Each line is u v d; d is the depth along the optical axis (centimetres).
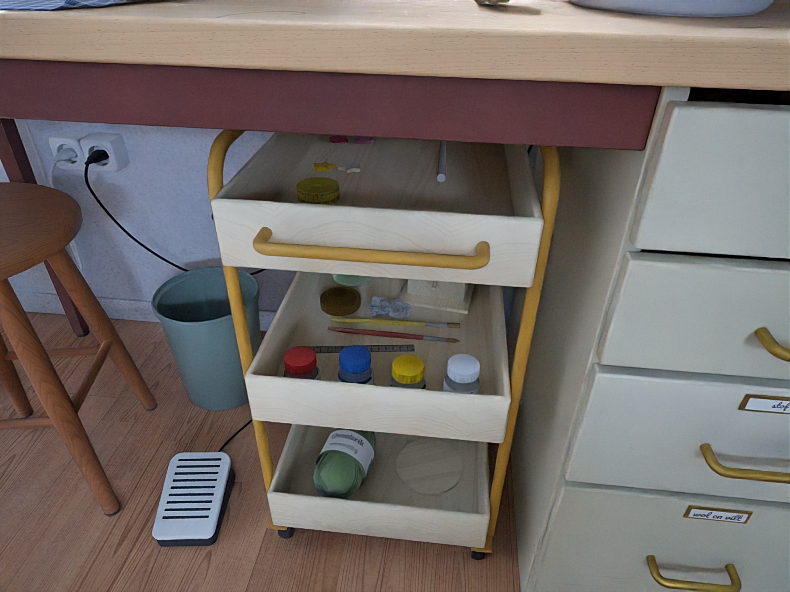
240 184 55.0
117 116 44.3
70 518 88.2
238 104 42.6
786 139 37.3
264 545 84.9
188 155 106.9
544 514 67.1
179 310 107.6
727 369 48.7
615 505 60.7
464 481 84.1
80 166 106.1
